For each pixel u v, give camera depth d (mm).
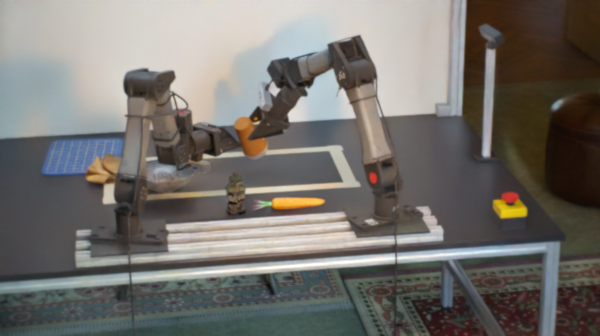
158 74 2991
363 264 3059
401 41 3926
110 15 3758
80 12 3742
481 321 3770
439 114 3991
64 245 3075
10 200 3361
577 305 4272
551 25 7972
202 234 3058
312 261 3036
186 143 3210
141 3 3760
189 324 4185
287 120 3388
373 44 3915
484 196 3347
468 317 4195
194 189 3420
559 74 6930
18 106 3815
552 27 7924
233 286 4437
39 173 3552
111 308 4288
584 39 7313
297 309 4275
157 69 3839
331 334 4107
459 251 3095
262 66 3886
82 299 4357
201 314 4247
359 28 3890
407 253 3067
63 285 2959
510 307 4261
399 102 3997
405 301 4310
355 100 3067
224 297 4355
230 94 3902
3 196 3389
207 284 4455
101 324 4195
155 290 4415
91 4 3738
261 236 3065
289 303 4306
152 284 4461
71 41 3768
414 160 3616
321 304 4312
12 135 3844
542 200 5189
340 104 3969
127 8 3759
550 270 3145
